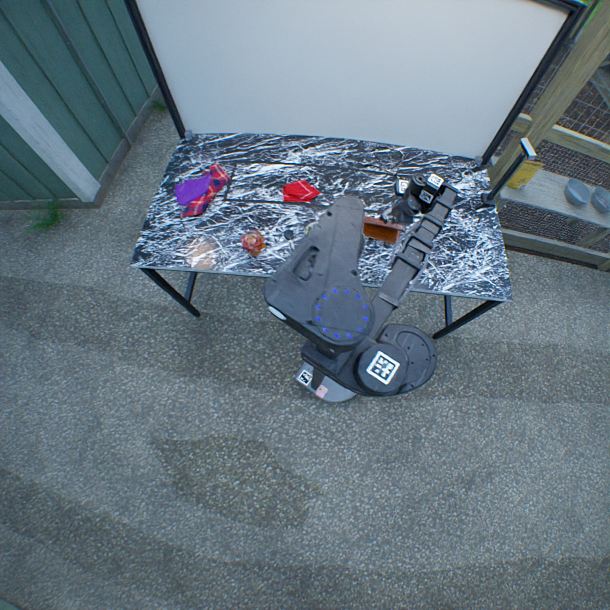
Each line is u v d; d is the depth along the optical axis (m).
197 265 1.081
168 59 0.926
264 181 1.209
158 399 1.637
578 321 1.824
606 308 1.862
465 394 1.669
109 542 1.340
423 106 1.072
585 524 1.368
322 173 1.226
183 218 1.149
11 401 1.577
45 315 1.784
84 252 1.947
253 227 1.134
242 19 0.791
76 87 1.522
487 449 1.561
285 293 0.352
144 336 1.755
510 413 1.627
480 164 1.280
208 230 1.130
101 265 1.912
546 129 1.030
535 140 1.101
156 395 1.644
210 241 1.114
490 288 1.069
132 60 1.958
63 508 1.382
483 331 1.795
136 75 2.084
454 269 1.091
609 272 1.968
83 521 1.368
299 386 1.682
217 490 1.483
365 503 1.475
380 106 1.107
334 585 1.316
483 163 1.278
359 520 1.444
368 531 1.422
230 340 1.759
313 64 0.955
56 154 1.516
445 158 1.281
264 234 1.125
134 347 1.731
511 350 1.755
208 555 1.358
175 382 1.672
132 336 1.753
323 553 1.381
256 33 0.842
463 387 1.682
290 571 1.342
